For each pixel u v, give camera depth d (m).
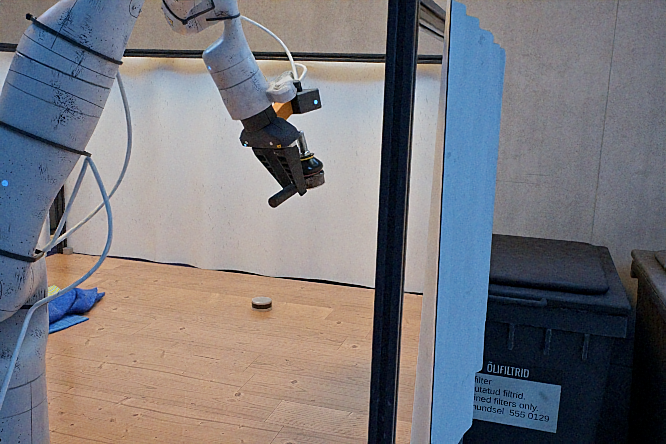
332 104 1.594
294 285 1.633
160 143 1.729
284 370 1.150
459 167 0.684
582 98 2.216
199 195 1.724
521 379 1.737
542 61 2.230
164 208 1.762
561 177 2.281
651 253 2.114
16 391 0.686
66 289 0.678
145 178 1.779
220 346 1.245
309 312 1.445
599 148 2.230
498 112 1.181
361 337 1.312
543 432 1.754
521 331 1.708
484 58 0.814
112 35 0.628
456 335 0.742
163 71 1.689
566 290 1.674
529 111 2.271
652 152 2.186
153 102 1.718
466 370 0.924
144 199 1.793
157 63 1.692
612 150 2.219
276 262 1.692
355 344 1.276
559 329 1.663
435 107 1.515
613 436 2.394
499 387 1.760
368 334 1.329
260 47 2.500
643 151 2.193
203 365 1.160
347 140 1.601
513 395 1.754
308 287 1.621
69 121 0.630
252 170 1.683
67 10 0.607
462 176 0.693
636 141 2.194
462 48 0.575
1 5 2.786
